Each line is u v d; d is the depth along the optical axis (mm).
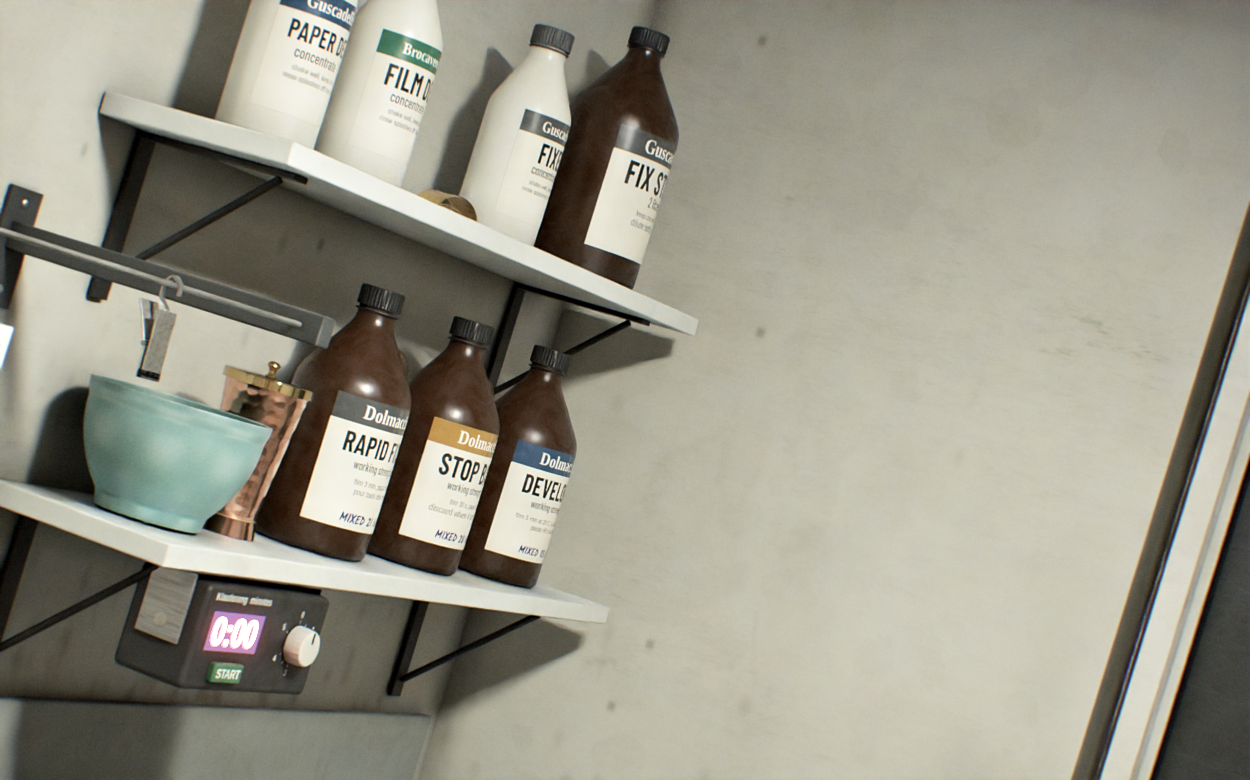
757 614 2782
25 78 1997
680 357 2862
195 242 2258
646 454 2864
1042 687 2637
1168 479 2633
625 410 2882
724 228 2860
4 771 2197
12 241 2019
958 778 2662
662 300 2881
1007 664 2656
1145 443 2625
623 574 2856
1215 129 2637
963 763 2662
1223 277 2613
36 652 2216
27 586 2179
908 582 2713
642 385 2877
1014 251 2712
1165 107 2663
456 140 2614
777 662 2764
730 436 2823
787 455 2791
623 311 2717
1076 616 2632
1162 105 2665
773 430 2802
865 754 2708
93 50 2061
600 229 2644
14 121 2000
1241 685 2614
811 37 2846
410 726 2848
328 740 2690
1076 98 2705
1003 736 2647
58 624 2233
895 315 2760
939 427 2722
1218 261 2618
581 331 2919
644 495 2858
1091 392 2656
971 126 2751
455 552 2511
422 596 2396
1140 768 2617
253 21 2103
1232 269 2629
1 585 2136
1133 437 2631
